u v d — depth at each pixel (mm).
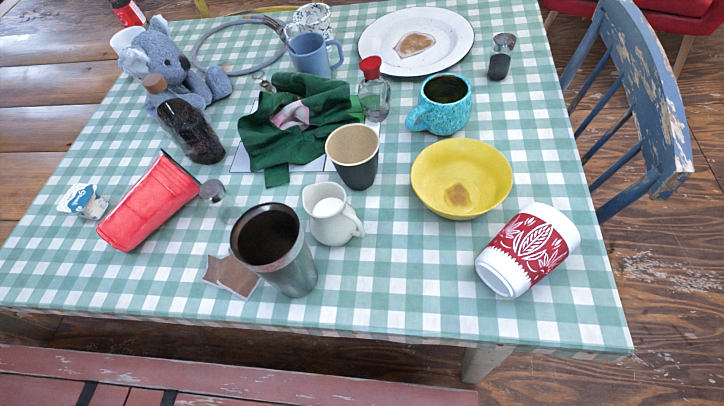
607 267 524
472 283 542
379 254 591
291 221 503
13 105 1004
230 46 993
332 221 553
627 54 632
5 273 693
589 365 1111
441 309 529
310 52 833
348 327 538
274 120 751
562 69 1792
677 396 1040
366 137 637
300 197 679
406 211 627
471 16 893
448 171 641
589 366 1110
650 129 549
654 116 542
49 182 811
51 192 793
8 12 3202
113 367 875
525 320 503
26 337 1363
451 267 560
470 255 566
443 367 1170
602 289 510
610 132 654
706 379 1051
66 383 873
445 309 528
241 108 845
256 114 673
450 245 580
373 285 565
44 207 772
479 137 688
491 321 510
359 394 759
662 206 1342
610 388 1073
